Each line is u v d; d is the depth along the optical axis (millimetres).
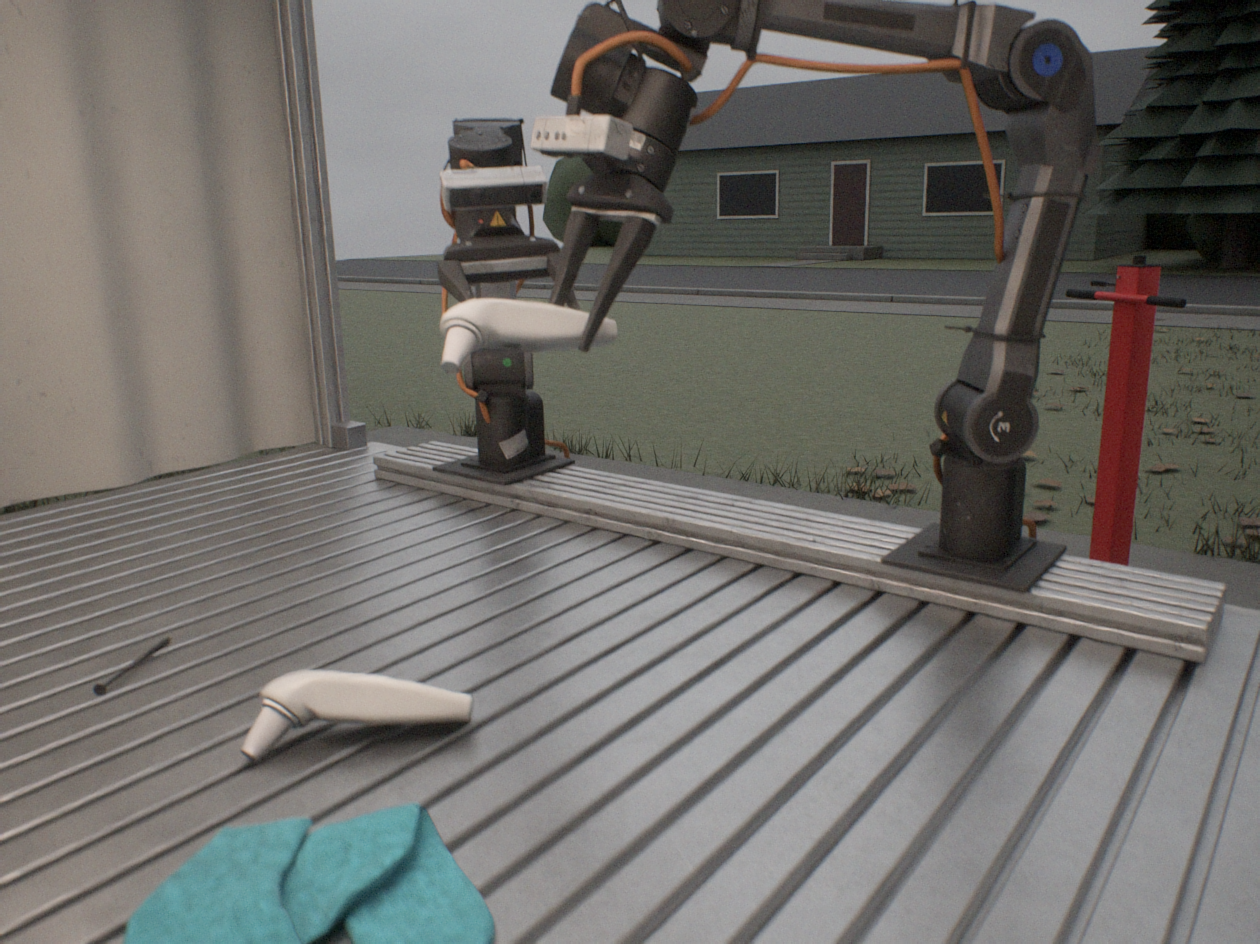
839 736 647
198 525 1118
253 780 604
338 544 1044
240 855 516
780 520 1004
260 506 1188
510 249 857
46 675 750
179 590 928
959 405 839
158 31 1263
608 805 589
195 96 1316
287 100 1387
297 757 630
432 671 747
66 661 773
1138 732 642
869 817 557
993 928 468
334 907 471
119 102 1242
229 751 638
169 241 1311
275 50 1397
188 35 1298
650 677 730
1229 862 512
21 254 1180
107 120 1232
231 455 1423
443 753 631
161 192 1295
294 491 1258
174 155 1300
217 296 1378
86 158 1207
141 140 1268
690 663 752
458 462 1236
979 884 500
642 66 753
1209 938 458
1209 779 587
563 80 744
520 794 587
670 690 710
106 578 956
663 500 1077
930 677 723
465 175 840
